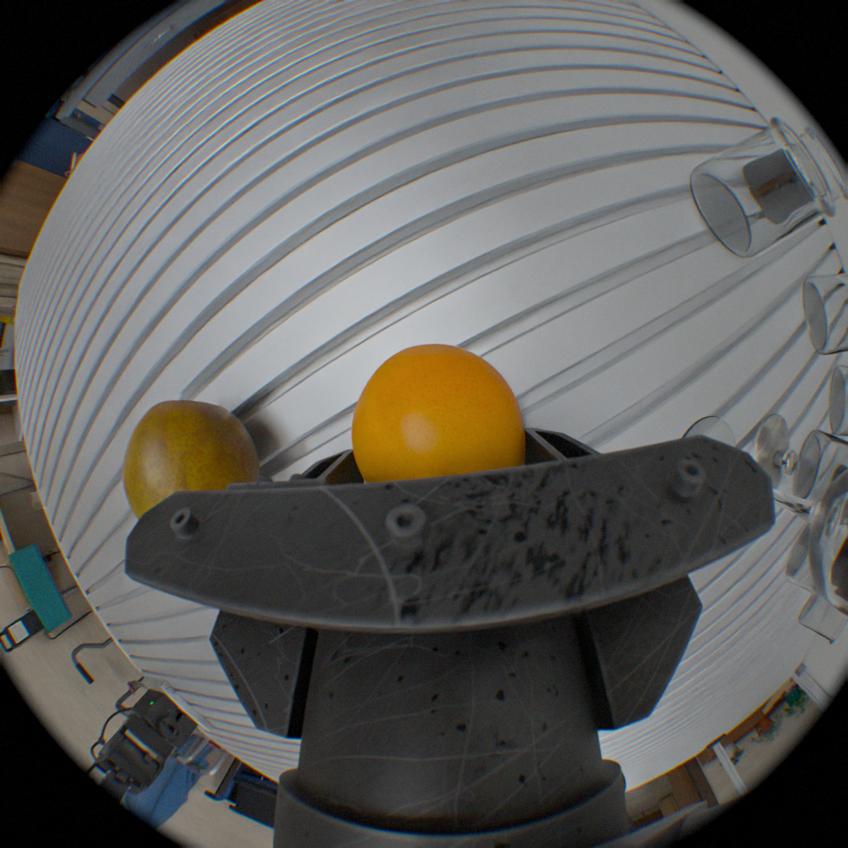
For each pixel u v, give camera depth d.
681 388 0.133
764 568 0.140
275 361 0.147
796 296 0.108
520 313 0.136
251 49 0.106
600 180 0.119
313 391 0.147
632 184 0.117
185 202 0.136
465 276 0.146
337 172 0.130
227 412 0.122
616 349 0.144
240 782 0.450
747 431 0.130
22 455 0.495
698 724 0.179
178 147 0.130
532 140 0.119
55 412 0.177
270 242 0.138
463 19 0.096
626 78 0.096
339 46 0.108
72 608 0.488
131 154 0.129
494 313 0.136
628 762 0.195
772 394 0.124
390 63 0.112
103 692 0.369
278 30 0.101
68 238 0.148
